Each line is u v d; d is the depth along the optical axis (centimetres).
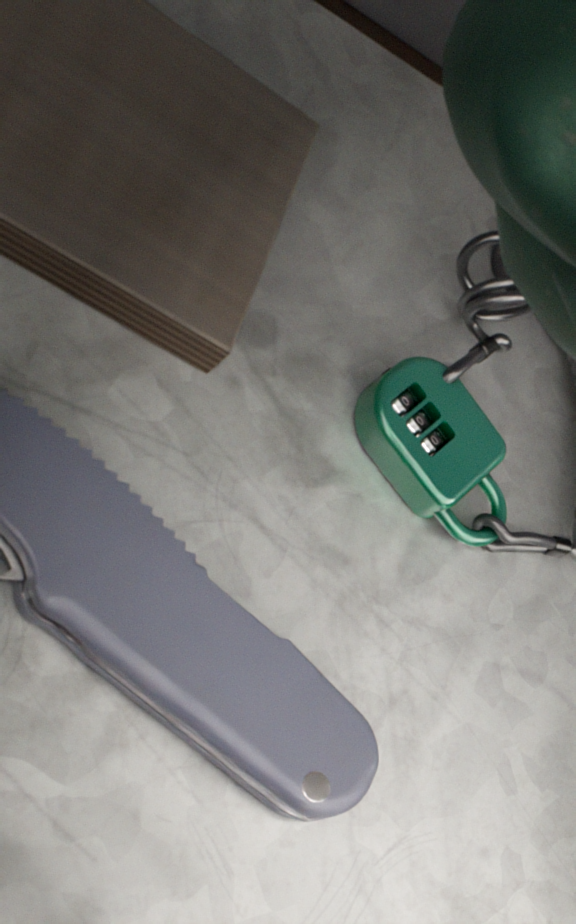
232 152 34.2
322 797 32.7
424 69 40.2
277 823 33.6
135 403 33.2
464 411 37.2
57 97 31.7
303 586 35.0
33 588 29.7
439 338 38.8
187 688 31.2
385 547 36.6
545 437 40.4
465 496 38.4
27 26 31.6
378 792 35.3
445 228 39.5
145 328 33.2
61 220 31.3
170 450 33.6
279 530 34.9
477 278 39.9
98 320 33.0
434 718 36.6
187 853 32.1
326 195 37.4
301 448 35.7
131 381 33.3
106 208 32.0
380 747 35.6
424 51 39.9
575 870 38.5
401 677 36.3
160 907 31.6
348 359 36.9
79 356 32.6
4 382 31.5
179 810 32.2
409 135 39.3
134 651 30.6
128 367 33.3
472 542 37.3
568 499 40.5
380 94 39.0
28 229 30.8
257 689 32.2
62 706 31.0
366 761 33.5
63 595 29.9
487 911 36.6
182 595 31.5
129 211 32.3
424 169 39.5
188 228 33.1
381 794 35.3
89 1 32.6
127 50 33.0
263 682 32.3
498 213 5.6
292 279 36.3
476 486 38.7
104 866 31.0
